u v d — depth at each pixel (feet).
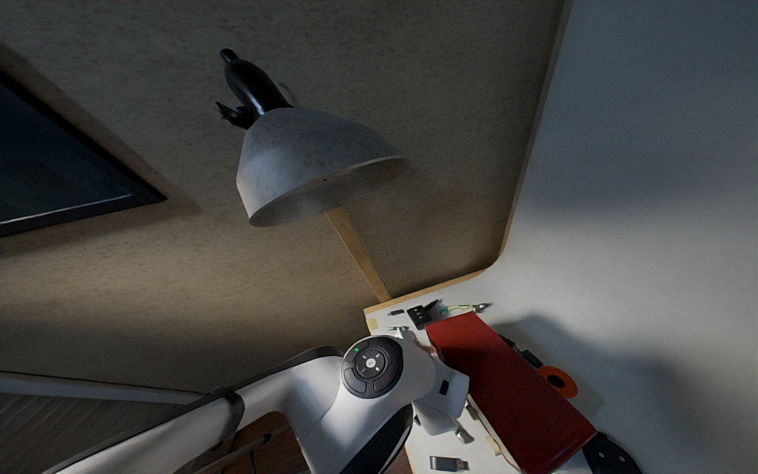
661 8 0.647
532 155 1.265
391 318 1.925
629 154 0.870
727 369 0.907
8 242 0.922
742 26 0.553
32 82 0.660
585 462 0.950
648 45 0.700
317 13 0.740
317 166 0.431
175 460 0.472
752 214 0.674
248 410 0.623
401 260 1.881
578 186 1.111
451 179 1.425
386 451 0.565
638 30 0.704
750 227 0.689
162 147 0.860
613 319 1.263
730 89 0.608
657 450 0.941
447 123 1.151
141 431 0.458
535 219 1.475
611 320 1.272
